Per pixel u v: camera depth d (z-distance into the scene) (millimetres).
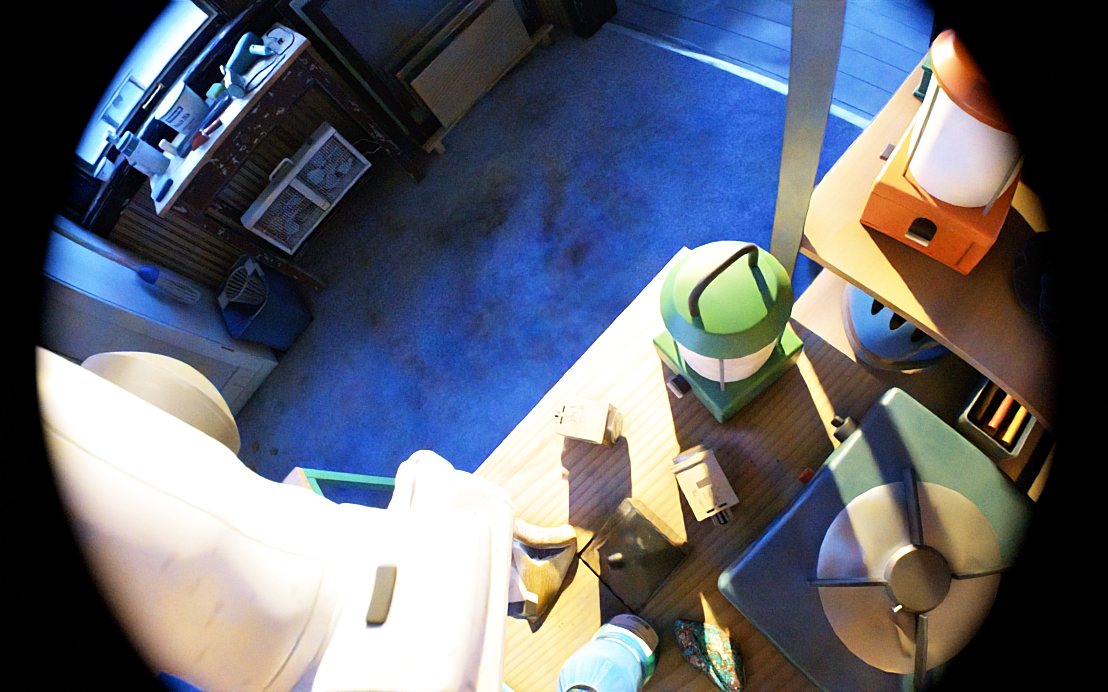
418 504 252
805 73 259
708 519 474
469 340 1726
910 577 332
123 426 115
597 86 1911
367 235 2146
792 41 246
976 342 346
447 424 1642
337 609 147
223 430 227
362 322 1969
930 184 328
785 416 478
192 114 1503
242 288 2086
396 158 1969
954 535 337
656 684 439
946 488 352
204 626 117
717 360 377
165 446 124
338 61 1845
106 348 1471
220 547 124
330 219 1991
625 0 2045
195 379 222
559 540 503
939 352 596
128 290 1545
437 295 1858
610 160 1753
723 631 427
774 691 398
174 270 1996
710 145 1610
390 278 1991
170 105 1431
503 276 1764
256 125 1508
